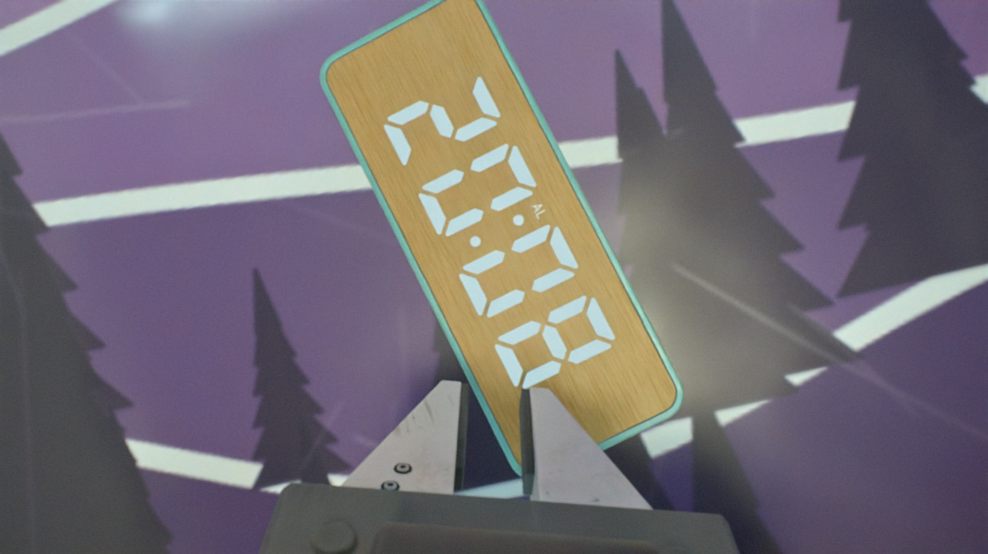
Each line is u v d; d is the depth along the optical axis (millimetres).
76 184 327
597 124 308
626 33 307
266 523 316
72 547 324
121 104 326
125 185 325
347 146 317
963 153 295
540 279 279
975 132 294
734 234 302
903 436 294
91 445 324
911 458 294
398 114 285
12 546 326
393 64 285
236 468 318
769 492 298
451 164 283
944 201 295
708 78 304
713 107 304
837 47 300
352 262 316
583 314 277
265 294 319
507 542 99
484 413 309
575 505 130
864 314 297
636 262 305
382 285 314
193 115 323
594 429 276
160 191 324
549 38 310
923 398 294
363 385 314
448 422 181
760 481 299
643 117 306
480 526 124
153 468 321
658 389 274
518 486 307
